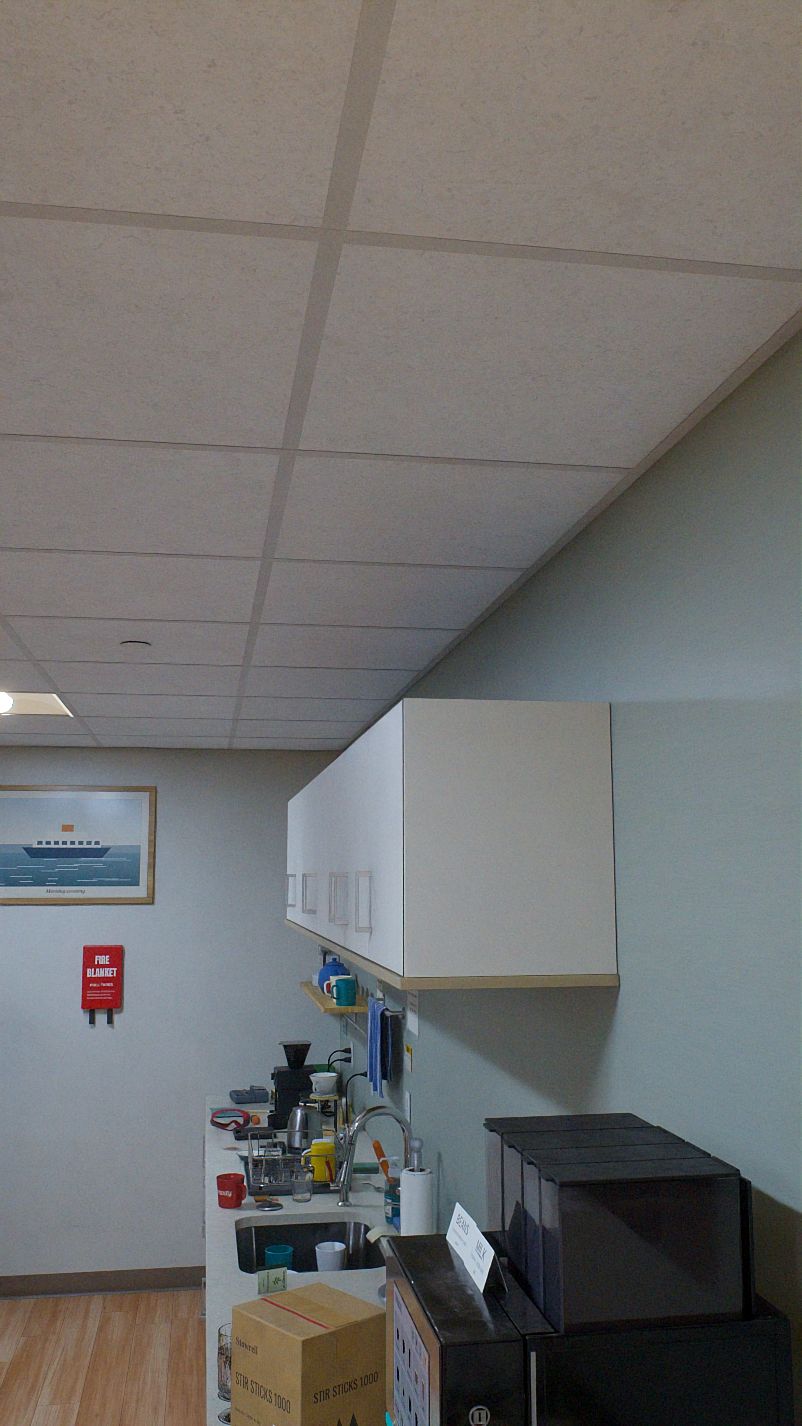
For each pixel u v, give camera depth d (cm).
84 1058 552.1
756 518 146.1
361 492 194.5
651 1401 122.3
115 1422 410.9
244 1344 210.9
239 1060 563.4
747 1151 144.8
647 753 180.8
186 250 119.1
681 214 112.8
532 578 247.5
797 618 135.4
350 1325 206.3
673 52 90.4
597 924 192.0
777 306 131.1
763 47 89.8
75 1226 541.1
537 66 92.0
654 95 95.4
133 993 559.8
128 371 147.6
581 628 214.2
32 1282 534.5
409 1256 147.5
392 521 210.4
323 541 222.8
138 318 133.6
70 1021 553.4
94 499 197.7
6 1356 467.8
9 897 555.0
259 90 94.7
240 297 128.9
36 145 101.7
